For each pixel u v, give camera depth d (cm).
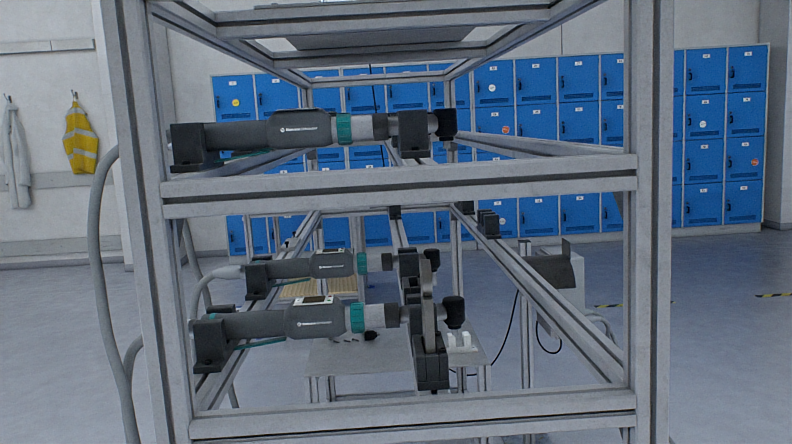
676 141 575.7
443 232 582.4
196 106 605.4
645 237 67.8
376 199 66.2
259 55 129.1
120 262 627.0
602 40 607.3
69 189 614.3
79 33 591.4
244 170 113.0
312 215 234.2
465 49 149.0
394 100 561.9
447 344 206.3
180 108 605.2
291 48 599.5
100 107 602.8
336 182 65.8
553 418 71.8
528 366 230.1
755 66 567.0
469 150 571.1
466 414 70.4
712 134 576.5
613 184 66.8
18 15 587.2
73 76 597.4
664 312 69.2
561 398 71.1
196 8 83.5
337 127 84.5
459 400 72.7
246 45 121.9
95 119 604.4
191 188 65.4
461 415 70.4
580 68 562.5
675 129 573.8
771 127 599.8
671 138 66.2
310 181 65.7
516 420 71.7
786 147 583.9
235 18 93.5
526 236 585.5
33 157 608.3
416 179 66.0
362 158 569.2
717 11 606.3
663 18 64.2
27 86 597.6
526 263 135.7
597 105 568.2
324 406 72.6
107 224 620.8
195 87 602.5
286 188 65.7
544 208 581.8
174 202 66.8
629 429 73.9
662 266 68.4
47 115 602.4
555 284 137.9
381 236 581.2
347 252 123.8
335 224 578.1
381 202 66.3
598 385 73.8
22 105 600.2
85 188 614.6
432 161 73.8
